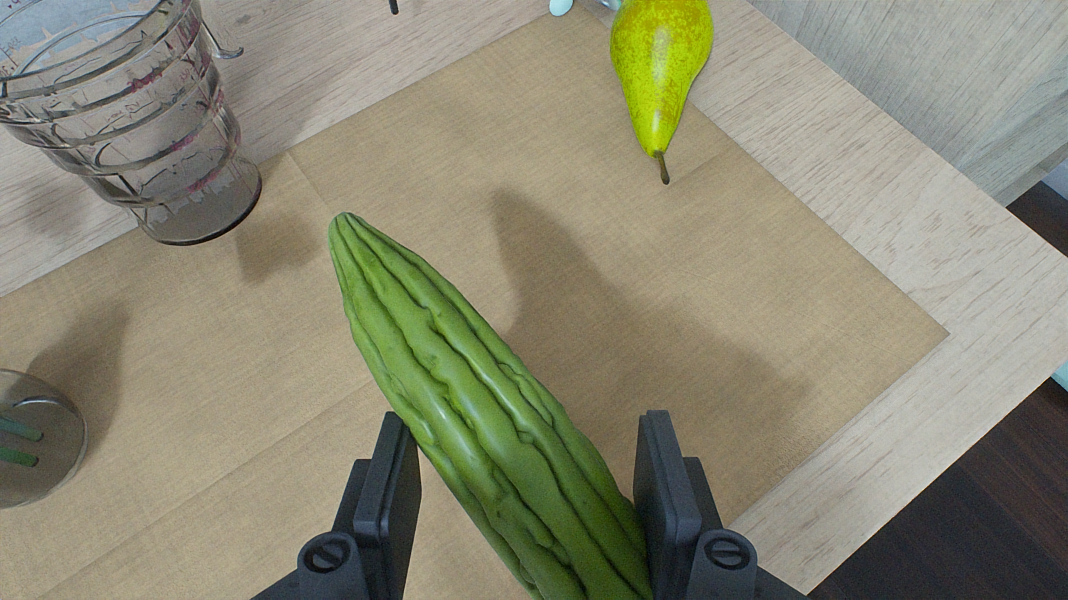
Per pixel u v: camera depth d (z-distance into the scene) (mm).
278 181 359
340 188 357
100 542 275
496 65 397
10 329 319
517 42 406
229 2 427
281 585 133
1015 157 893
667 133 353
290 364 311
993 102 360
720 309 324
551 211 350
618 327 319
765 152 372
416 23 418
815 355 313
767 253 338
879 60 404
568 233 344
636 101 354
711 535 137
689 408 301
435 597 266
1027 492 1125
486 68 396
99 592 267
